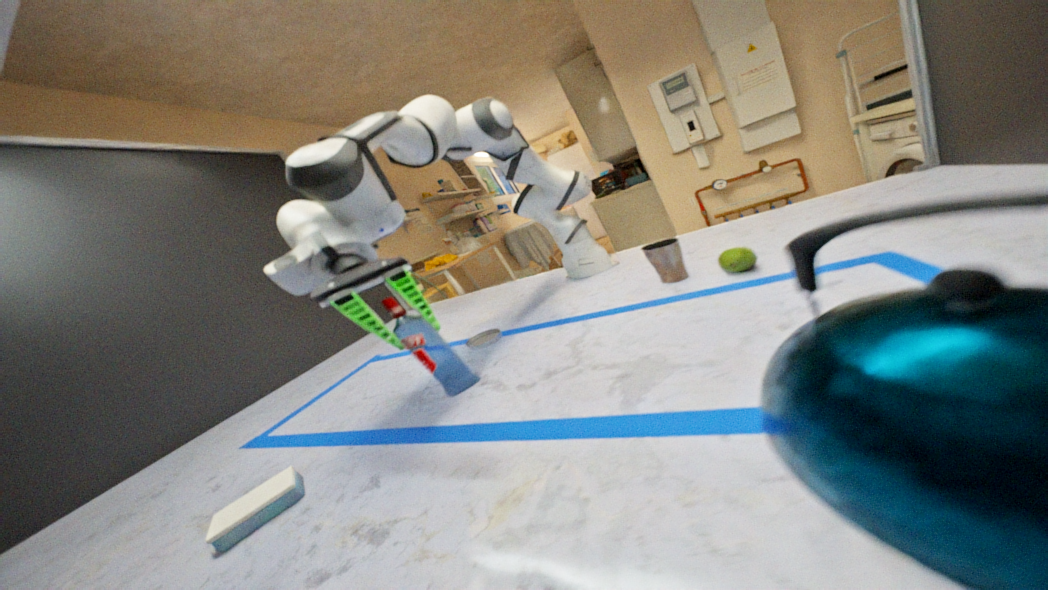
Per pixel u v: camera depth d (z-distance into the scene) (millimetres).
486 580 247
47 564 511
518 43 2261
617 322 608
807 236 217
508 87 2943
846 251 549
